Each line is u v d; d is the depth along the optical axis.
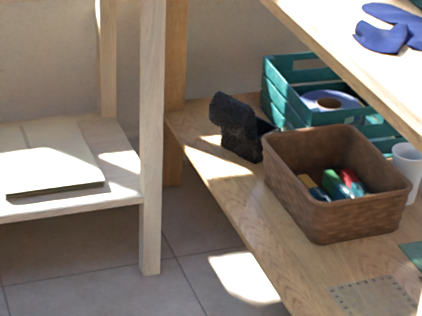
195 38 2.751
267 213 2.241
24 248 2.483
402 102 1.318
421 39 1.498
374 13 1.591
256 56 2.857
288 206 2.231
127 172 2.383
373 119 2.693
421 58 1.446
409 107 1.303
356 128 2.428
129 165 2.414
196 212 2.684
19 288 2.338
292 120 2.491
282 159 2.369
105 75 2.567
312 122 2.374
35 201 2.242
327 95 2.637
